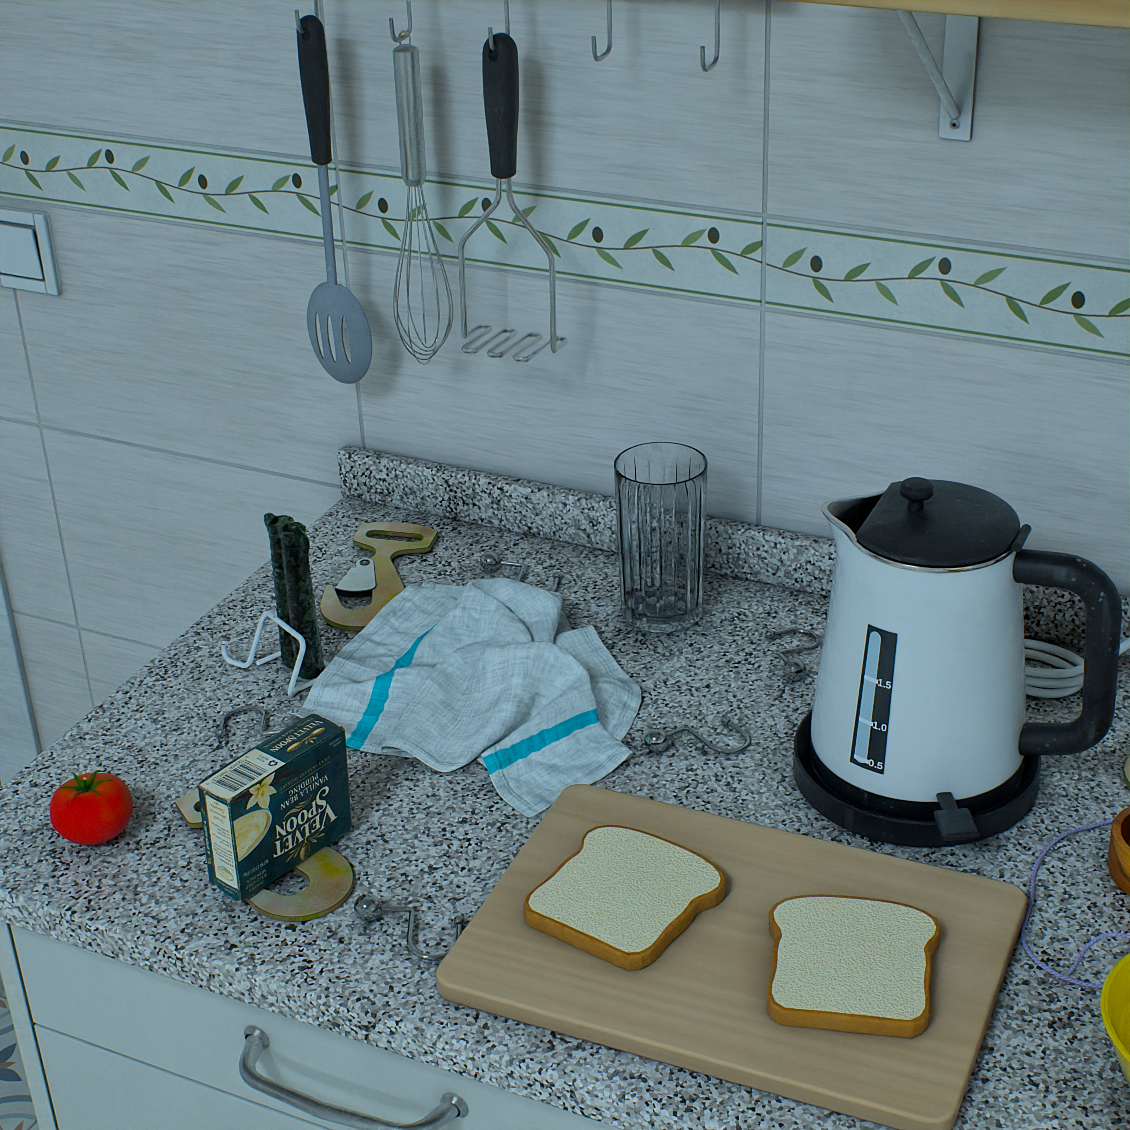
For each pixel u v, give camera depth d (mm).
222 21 1655
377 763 1455
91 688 2162
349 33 1605
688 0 1459
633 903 1259
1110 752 1434
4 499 2074
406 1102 1312
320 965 1261
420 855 1357
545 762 1441
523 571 1683
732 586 1663
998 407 1507
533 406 1705
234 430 1877
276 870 1323
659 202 1554
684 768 1435
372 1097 1326
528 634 1552
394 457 1791
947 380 1515
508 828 1380
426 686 1507
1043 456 1510
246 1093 1390
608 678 1507
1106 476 1494
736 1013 1186
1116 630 1284
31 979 1444
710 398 1620
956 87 1395
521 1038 1196
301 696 1538
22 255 1876
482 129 1593
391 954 1268
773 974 1196
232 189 1737
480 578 1690
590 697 1457
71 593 2100
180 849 1372
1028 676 1501
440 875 1337
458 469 1765
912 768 1326
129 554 2028
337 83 1634
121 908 1318
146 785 1441
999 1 1137
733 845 1329
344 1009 1228
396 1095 1313
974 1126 1119
